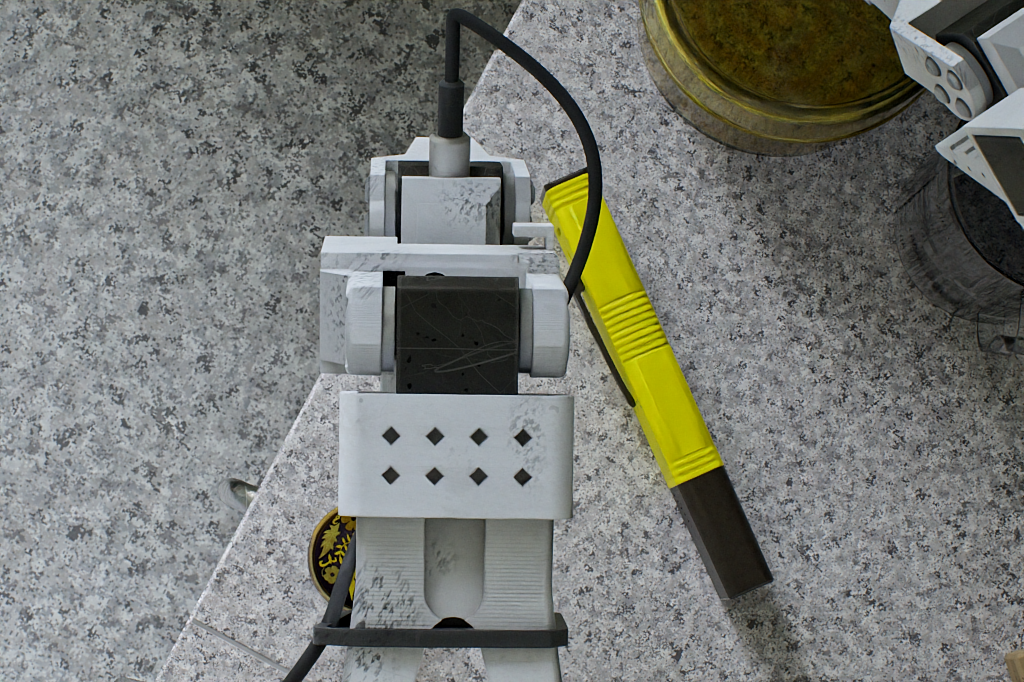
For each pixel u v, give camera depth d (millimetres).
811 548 760
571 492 498
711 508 732
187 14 1715
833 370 769
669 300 773
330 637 504
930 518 761
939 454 764
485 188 570
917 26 609
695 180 778
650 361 739
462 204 568
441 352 500
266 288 1685
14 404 1675
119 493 1665
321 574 745
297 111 1704
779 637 756
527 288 511
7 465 1669
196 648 757
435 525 507
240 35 1712
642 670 755
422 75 1707
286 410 1673
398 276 503
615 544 761
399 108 1704
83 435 1671
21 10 1717
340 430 499
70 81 1709
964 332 770
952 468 764
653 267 774
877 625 757
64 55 1711
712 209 777
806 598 758
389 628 505
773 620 757
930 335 770
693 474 734
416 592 503
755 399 768
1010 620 757
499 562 501
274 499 764
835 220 776
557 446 495
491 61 786
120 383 1676
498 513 495
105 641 1650
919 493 763
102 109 1705
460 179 572
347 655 507
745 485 764
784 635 756
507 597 503
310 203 1694
